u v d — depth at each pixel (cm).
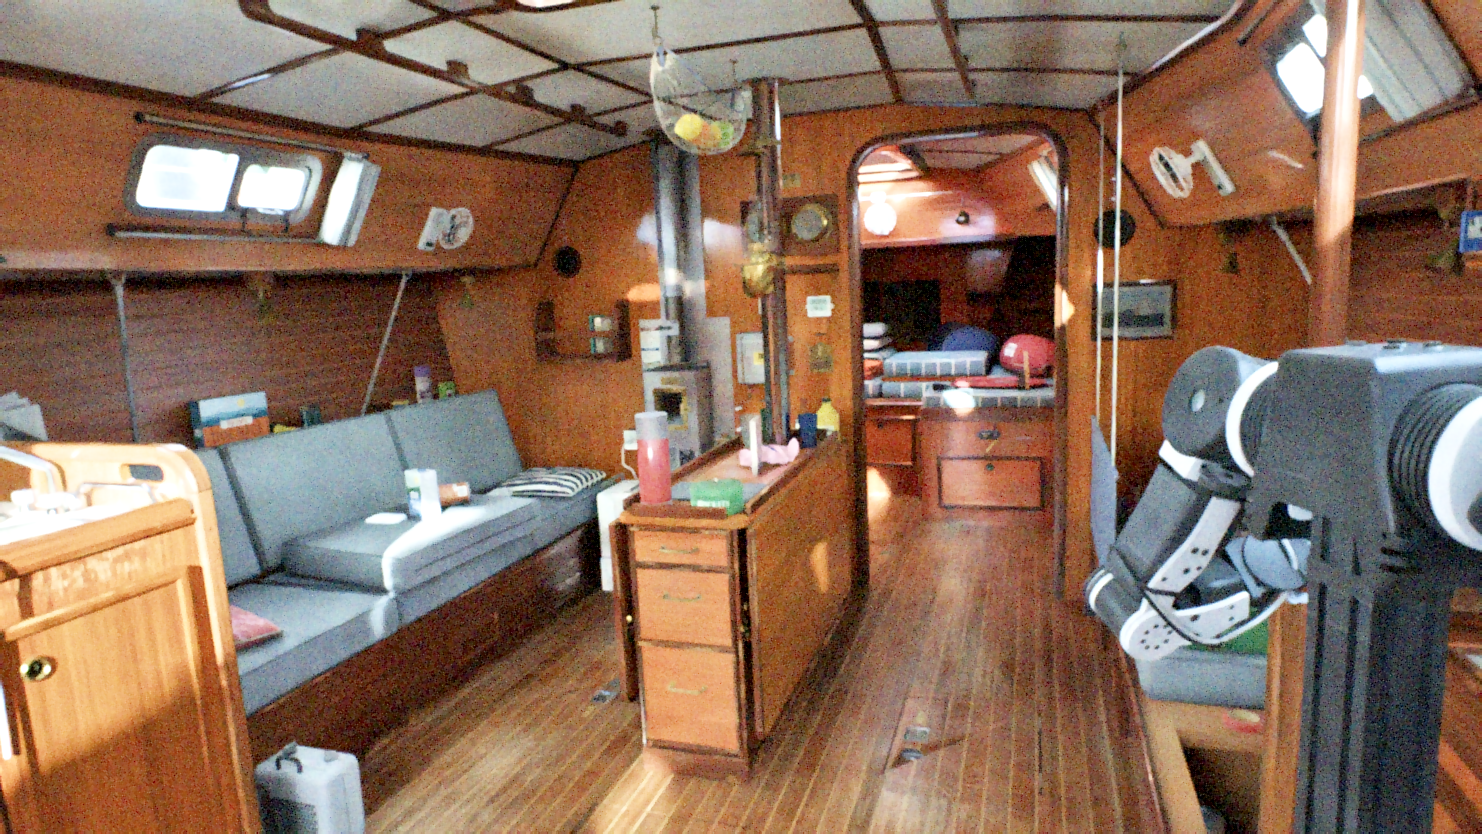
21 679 144.6
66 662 151.4
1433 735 62.9
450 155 324.3
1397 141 161.1
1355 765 63.2
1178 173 244.8
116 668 159.6
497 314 407.9
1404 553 60.4
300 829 205.0
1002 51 251.1
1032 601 345.6
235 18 189.8
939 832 206.2
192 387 312.2
